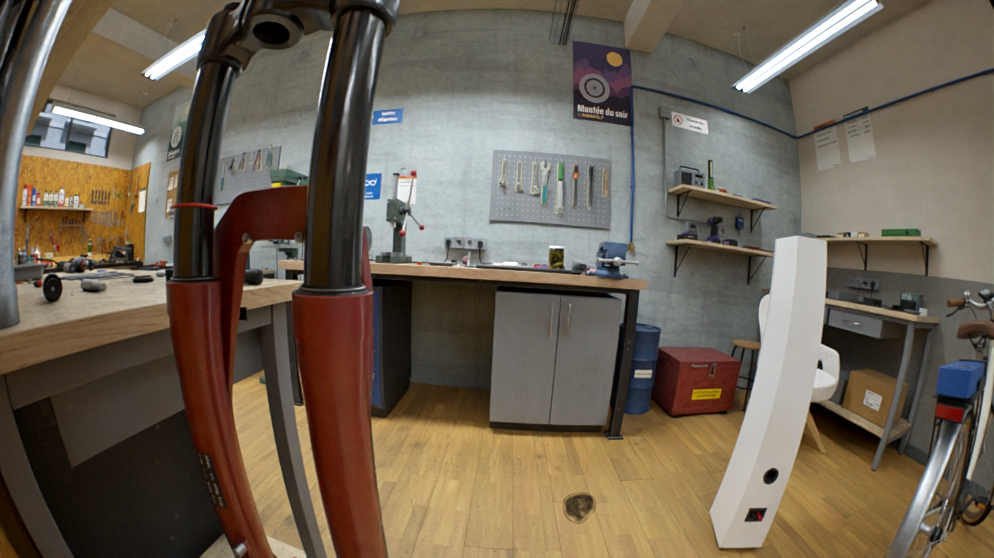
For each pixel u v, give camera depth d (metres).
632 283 1.606
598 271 1.629
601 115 2.163
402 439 1.621
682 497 1.154
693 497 1.140
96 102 1.458
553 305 1.630
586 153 2.205
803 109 1.876
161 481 0.408
